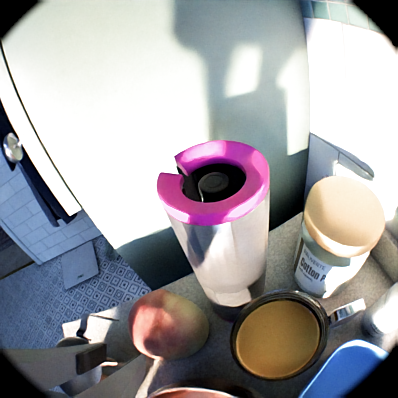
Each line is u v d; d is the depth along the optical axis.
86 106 0.170
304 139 0.300
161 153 0.229
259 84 0.222
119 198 0.239
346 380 0.133
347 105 0.206
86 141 0.188
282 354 0.127
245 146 0.135
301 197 0.383
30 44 0.111
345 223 0.165
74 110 0.167
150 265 0.324
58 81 0.145
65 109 0.162
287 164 0.315
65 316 1.116
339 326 0.192
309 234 0.185
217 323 0.241
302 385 0.155
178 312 0.195
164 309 0.198
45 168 0.184
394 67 0.113
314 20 0.171
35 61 0.123
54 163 0.186
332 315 0.169
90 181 0.213
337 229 0.163
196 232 0.115
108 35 0.140
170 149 0.230
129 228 0.268
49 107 0.154
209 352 0.216
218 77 0.202
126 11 0.131
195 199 0.164
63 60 0.136
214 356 0.211
